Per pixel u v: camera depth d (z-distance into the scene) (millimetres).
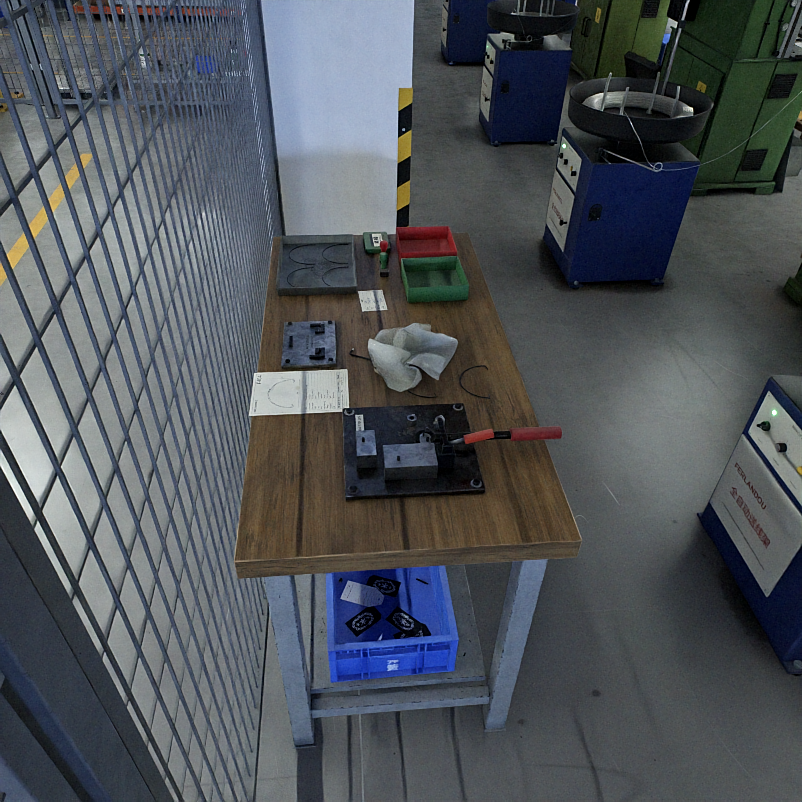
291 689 1475
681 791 1603
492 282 3419
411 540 1150
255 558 1116
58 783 526
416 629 1691
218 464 1273
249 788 1468
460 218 3991
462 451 1303
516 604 1334
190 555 2090
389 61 2465
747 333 3097
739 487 1971
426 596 1766
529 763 1641
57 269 3430
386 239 1982
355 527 1169
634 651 1871
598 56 5831
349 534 1157
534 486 1252
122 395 2677
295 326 1630
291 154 2650
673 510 2268
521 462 1300
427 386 1476
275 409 1406
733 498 2004
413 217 3991
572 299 3305
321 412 1401
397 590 1778
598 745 1677
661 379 2822
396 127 2619
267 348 1574
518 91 4720
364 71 2480
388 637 1674
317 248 1960
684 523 2226
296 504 1207
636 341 3034
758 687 1802
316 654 1652
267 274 2237
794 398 1746
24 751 475
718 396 2741
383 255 1815
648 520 2232
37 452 2425
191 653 1842
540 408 2663
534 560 1242
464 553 1152
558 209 3462
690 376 2841
